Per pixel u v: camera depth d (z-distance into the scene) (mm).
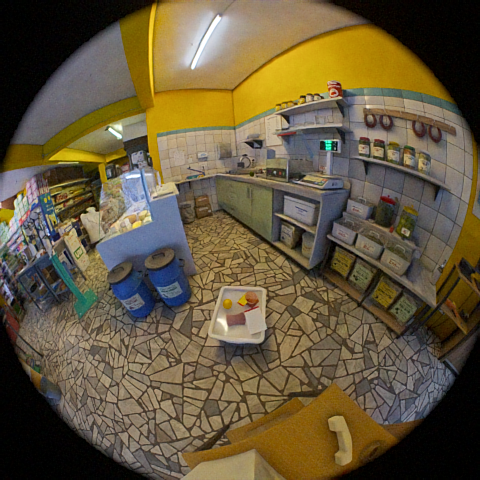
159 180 2393
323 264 1300
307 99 922
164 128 1999
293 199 1337
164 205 1100
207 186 3032
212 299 1254
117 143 3338
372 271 895
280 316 1056
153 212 1074
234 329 805
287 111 1247
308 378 589
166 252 1115
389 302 728
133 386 466
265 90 1460
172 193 1164
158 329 950
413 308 494
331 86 636
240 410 455
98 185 4453
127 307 918
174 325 1002
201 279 1486
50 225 1542
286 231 1630
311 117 1162
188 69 1075
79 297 924
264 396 532
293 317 1031
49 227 1494
